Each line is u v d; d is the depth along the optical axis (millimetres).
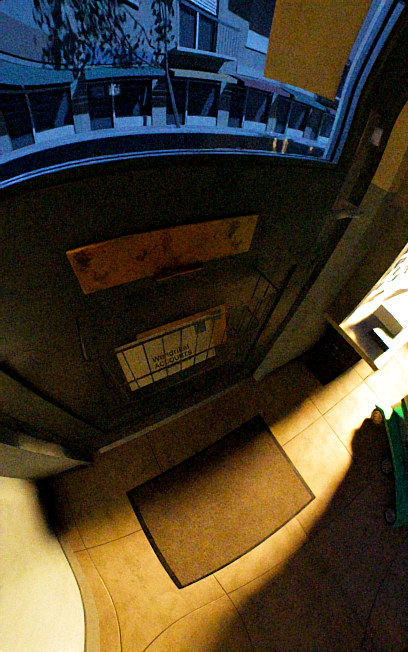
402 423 897
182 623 494
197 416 1060
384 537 674
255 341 799
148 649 454
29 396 382
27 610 345
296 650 471
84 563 604
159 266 304
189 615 512
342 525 756
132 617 493
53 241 208
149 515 775
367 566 604
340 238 503
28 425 462
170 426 1019
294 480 894
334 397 1170
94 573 583
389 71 184
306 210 364
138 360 443
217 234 309
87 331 354
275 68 162
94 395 536
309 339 1041
